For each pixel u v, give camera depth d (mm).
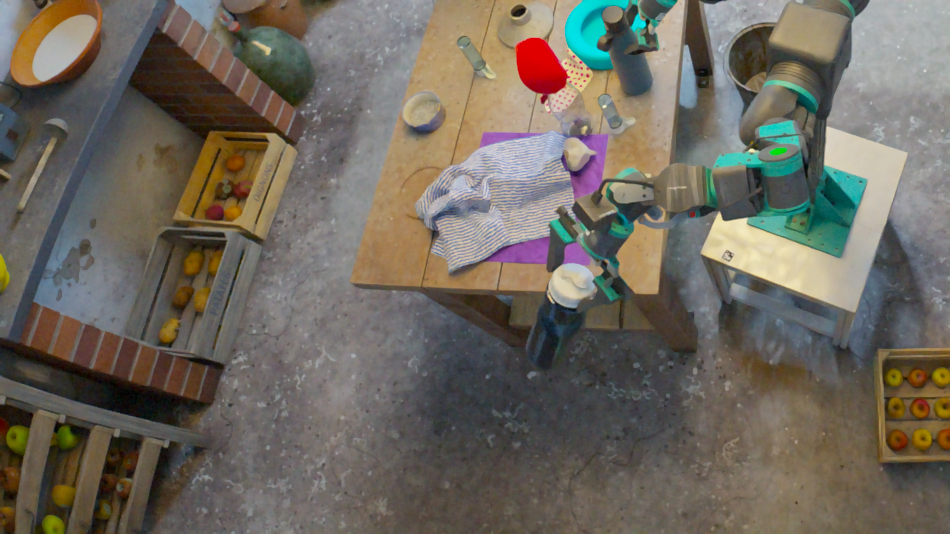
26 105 1670
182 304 2160
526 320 1926
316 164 2484
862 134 2463
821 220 1801
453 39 1710
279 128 2432
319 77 2694
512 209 1453
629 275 1377
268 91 2380
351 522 1843
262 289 2230
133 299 2160
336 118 2588
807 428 1960
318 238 2328
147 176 2260
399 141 1561
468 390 2046
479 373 2073
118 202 2131
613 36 1423
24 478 1292
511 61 1667
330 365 2092
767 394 2016
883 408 1837
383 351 2115
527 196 1448
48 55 1700
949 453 1896
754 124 1131
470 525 1841
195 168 2323
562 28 1713
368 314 2180
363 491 1891
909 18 2722
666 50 1665
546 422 1992
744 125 1150
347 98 2635
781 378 2039
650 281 1369
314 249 2306
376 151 2505
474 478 1910
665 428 1975
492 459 1938
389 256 1413
